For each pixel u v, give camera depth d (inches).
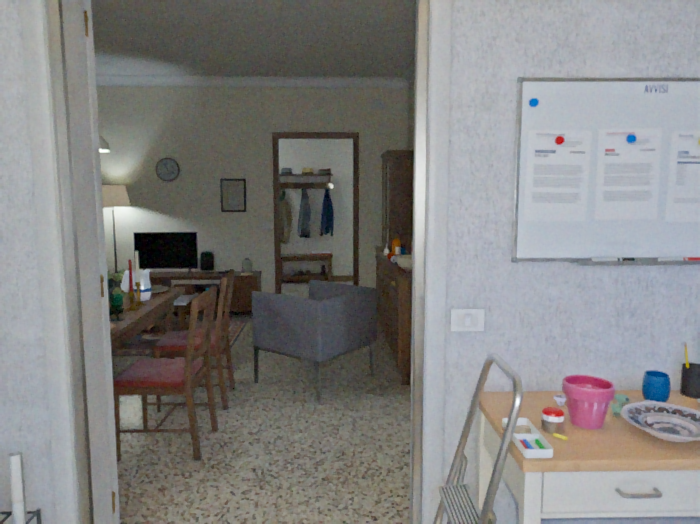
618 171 72.77
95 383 82.21
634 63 71.61
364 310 167.42
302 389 164.86
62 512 75.99
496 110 71.75
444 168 72.04
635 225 73.74
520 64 71.15
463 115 71.69
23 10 68.05
